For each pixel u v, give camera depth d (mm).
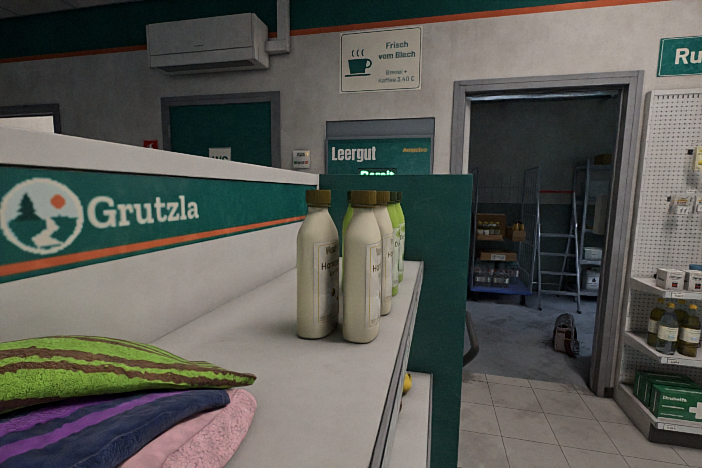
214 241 513
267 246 675
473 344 1001
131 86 2990
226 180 537
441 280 901
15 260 270
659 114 2115
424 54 2431
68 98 3152
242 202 581
